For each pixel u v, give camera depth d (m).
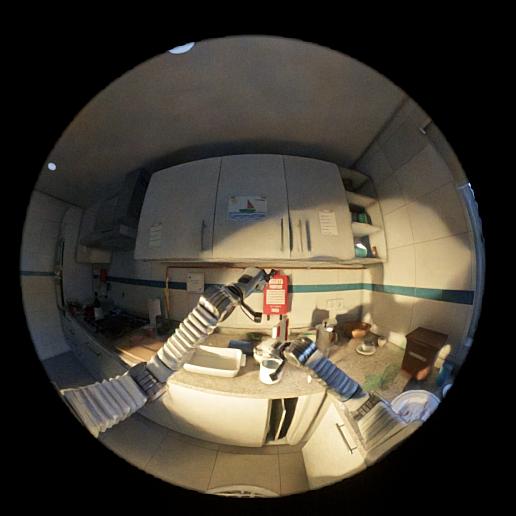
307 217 0.705
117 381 0.113
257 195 0.723
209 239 0.724
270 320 1.015
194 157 0.956
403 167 0.359
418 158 0.209
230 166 0.740
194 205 0.738
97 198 1.024
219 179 0.739
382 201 0.663
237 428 0.424
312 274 1.014
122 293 1.091
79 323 0.477
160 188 0.761
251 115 0.563
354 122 0.426
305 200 0.709
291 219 0.709
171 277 1.065
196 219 0.733
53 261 0.538
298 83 0.264
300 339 0.318
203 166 0.750
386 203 0.626
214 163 0.747
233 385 0.449
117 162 0.660
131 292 1.084
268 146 0.877
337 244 0.691
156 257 0.737
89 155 0.353
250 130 0.707
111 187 0.969
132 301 1.080
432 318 0.260
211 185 0.739
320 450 0.195
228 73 0.215
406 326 0.445
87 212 0.835
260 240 0.711
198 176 0.748
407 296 0.486
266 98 0.414
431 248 0.306
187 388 0.448
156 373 0.201
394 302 0.595
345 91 0.210
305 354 0.281
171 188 0.755
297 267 0.973
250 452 0.383
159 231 0.742
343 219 0.694
